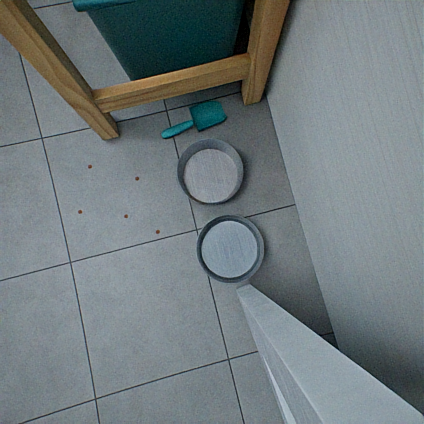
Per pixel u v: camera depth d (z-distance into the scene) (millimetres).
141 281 981
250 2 985
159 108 1030
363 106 524
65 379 956
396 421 179
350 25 514
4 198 1003
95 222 997
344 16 525
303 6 654
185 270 984
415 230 475
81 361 961
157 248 990
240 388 954
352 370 244
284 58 810
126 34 743
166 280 981
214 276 949
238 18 795
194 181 1006
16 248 990
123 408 949
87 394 953
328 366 263
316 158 755
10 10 525
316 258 941
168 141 1021
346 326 851
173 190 1007
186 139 1022
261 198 1005
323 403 216
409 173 457
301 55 709
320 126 694
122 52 800
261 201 1004
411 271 511
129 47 787
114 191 1006
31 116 1027
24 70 1039
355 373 239
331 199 729
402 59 423
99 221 997
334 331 960
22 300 976
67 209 1001
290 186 1008
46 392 953
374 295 651
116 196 1005
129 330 968
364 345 771
